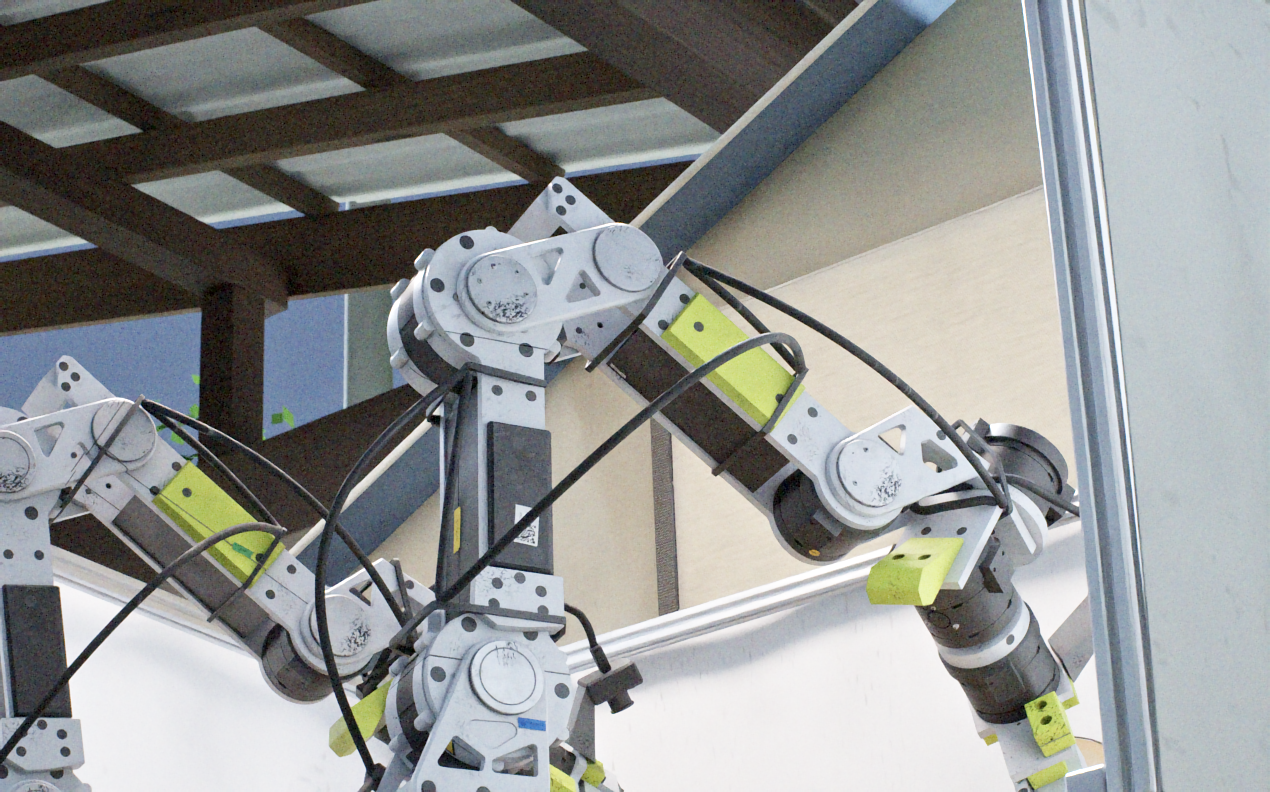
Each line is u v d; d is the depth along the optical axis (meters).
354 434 5.491
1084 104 1.400
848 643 2.562
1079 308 1.355
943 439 1.804
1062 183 1.382
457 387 1.732
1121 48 1.424
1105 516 1.312
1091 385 1.338
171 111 5.750
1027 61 2.810
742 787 2.589
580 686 2.028
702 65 4.134
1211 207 1.437
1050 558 2.479
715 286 1.771
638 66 4.130
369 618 1.969
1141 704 1.267
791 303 2.871
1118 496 1.307
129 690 2.545
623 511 2.941
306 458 5.550
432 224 5.800
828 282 2.851
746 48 4.214
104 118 5.797
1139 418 1.326
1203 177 1.439
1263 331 1.482
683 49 4.096
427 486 3.104
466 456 1.702
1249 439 1.402
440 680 1.611
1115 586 1.292
